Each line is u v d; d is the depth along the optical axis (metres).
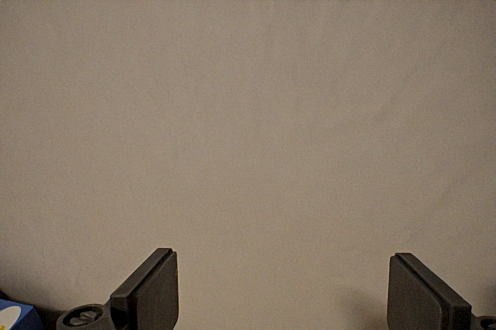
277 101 0.145
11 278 0.287
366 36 0.124
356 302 0.186
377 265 0.170
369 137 0.141
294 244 0.180
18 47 0.172
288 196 0.166
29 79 0.180
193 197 0.185
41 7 0.157
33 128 0.196
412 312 0.101
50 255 0.253
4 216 0.246
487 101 0.122
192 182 0.180
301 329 0.210
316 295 0.192
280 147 0.155
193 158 0.172
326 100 0.139
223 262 0.202
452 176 0.139
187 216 0.193
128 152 0.183
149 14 0.144
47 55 0.169
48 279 0.270
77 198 0.213
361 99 0.135
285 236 0.179
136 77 0.160
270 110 0.148
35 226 0.241
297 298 0.198
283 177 0.162
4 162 0.218
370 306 0.184
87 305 0.087
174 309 0.123
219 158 0.168
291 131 0.150
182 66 0.151
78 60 0.165
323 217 0.166
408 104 0.131
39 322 0.269
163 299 0.110
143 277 0.098
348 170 0.151
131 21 0.148
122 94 0.167
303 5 0.125
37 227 0.241
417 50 0.121
